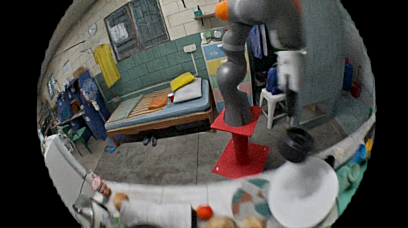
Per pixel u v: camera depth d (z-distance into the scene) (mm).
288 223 248
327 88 1142
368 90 1038
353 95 1517
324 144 1210
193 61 2162
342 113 1411
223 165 1452
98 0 1330
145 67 2196
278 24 272
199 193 495
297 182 348
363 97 1282
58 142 408
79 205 267
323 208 221
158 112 1785
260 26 1480
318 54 943
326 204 225
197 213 389
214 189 498
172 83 2012
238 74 854
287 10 239
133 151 1954
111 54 1875
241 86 1939
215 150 1667
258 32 1452
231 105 977
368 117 983
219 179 1334
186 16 1770
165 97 2036
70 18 1051
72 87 2190
